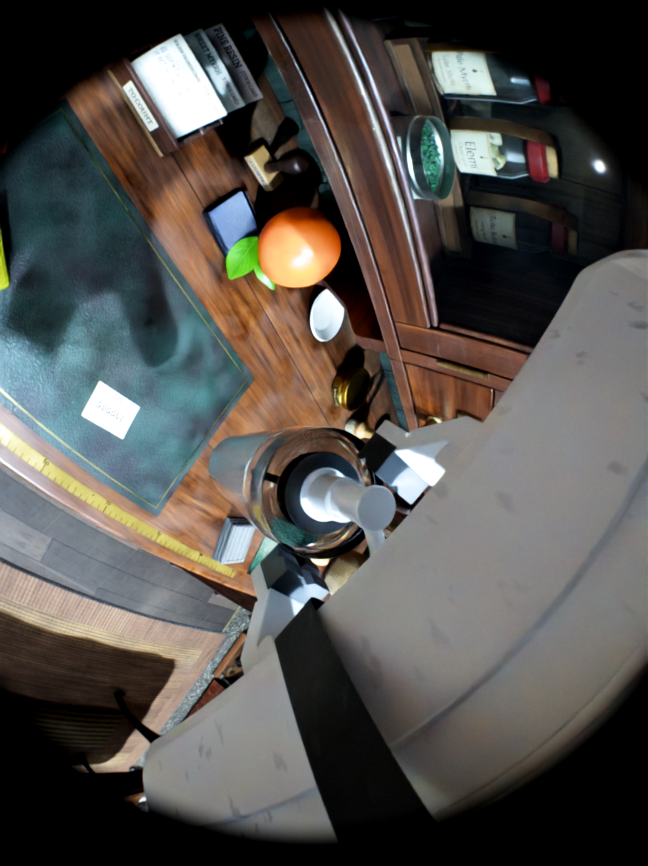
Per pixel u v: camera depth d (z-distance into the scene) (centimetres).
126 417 39.0
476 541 5.6
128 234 31.7
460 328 30.2
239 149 37.2
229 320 46.7
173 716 207.0
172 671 192.4
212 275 42.2
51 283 27.1
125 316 35.1
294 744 5.1
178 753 6.6
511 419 6.6
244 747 5.7
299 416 64.9
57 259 26.6
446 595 5.4
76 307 30.2
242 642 238.7
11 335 25.3
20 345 26.5
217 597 209.5
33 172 20.2
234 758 5.6
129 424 39.5
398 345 36.9
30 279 25.1
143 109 23.9
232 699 7.0
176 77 22.0
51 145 20.1
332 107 17.7
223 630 224.6
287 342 56.7
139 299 35.7
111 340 34.7
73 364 31.9
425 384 39.5
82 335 31.8
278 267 39.2
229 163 37.1
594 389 5.3
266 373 55.3
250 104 34.7
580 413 5.3
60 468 33.6
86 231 27.8
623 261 5.7
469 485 6.5
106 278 31.7
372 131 18.2
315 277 41.1
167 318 39.4
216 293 43.6
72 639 128.3
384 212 23.9
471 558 5.5
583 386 5.5
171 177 32.4
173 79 22.1
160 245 35.2
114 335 34.8
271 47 14.2
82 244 28.1
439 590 5.6
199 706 220.8
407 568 6.4
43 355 28.9
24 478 30.2
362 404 81.2
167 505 47.5
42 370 29.2
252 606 114.5
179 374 43.3
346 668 5.8
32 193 21.3
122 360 36.6
